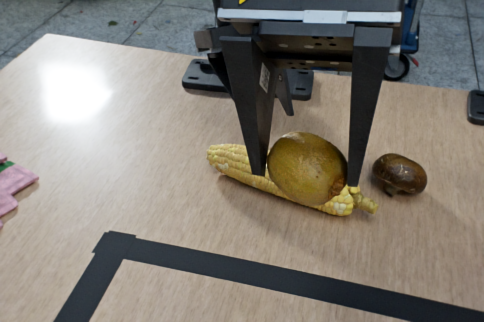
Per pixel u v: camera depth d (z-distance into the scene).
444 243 0.570
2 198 0.594
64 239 0.563
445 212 0.607
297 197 0.356
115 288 0.515
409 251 0.560
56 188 0.624
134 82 0.815
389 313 0.500
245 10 0.316
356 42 0.298
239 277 0.527
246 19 0.318
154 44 2.747
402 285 0.526
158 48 2.714
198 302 0.504
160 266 0.536
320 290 0.518
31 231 0.571
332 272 0.535
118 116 0.743
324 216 0.597
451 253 0.560
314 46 0.318
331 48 0.318
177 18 2.998
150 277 0.525
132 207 0.602
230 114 0.753
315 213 0.600
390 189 0.618
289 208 0.605
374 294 0.516
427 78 2.525
